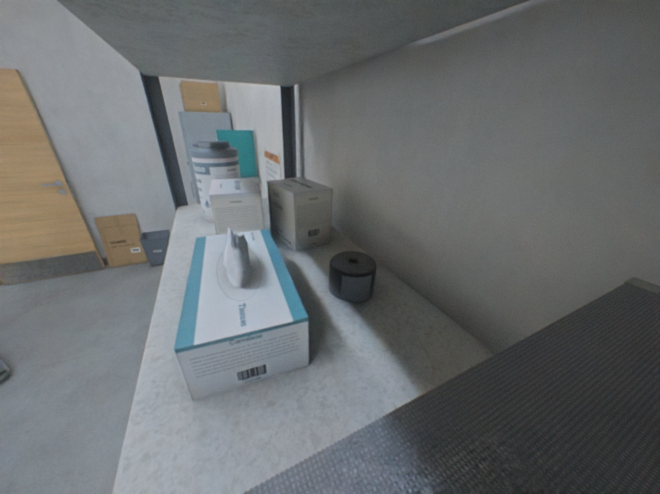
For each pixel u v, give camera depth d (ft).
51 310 8.097
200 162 1.856
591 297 0.728
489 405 0.278
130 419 0.707
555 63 0.713
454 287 1.164
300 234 1.612
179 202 2.454
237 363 0.748
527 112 0.793
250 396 0.773
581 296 0.749
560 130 0.728
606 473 0.225
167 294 1.215
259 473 0.604
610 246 0.675
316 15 0.797
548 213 0.788
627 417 0.270
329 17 0.809
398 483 0.216
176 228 1.955
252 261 1.067
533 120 0.783
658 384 0.306
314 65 1.489
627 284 0.503
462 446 0.242
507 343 0.979
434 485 0.215
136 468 0.608
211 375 0.734
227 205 1.458
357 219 1.855
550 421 0.265
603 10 0.617
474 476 0.222
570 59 0.684
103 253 10.542
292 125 2.554
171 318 1.069
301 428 0.695
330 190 1.609
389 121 1.370
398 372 0.859
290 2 0.714
